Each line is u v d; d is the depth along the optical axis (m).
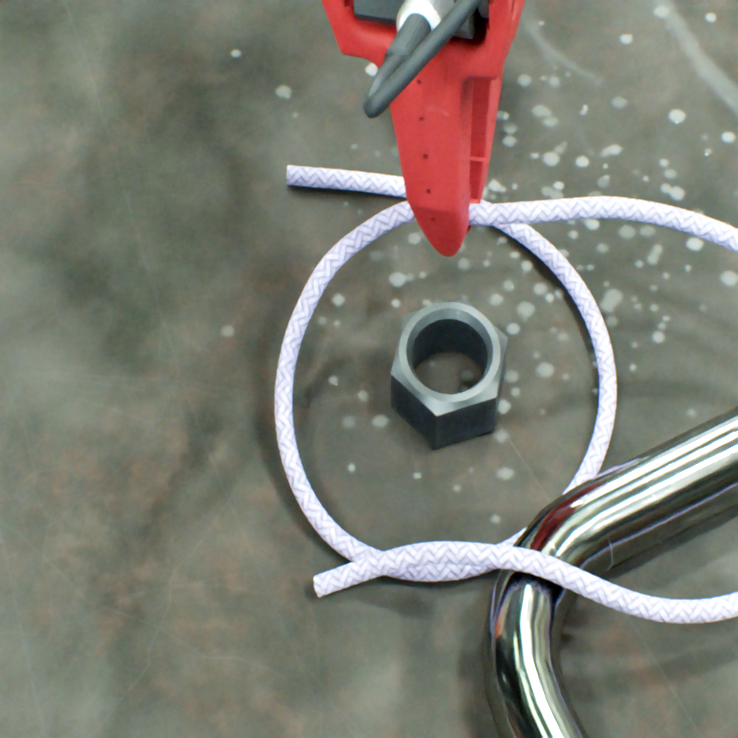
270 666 0.456
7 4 0.576
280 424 0.480
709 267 0.521
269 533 0.476
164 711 0.450
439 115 0.432
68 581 0.470
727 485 0.465
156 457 0.489
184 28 0.571
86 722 0.449
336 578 0.460
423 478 0.485
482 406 0.481
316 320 0.512
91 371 0.503
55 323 0.512
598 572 0.458
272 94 0.556
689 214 0.484
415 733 0.447
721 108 0.552
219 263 0.523
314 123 0.550
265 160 0.543
